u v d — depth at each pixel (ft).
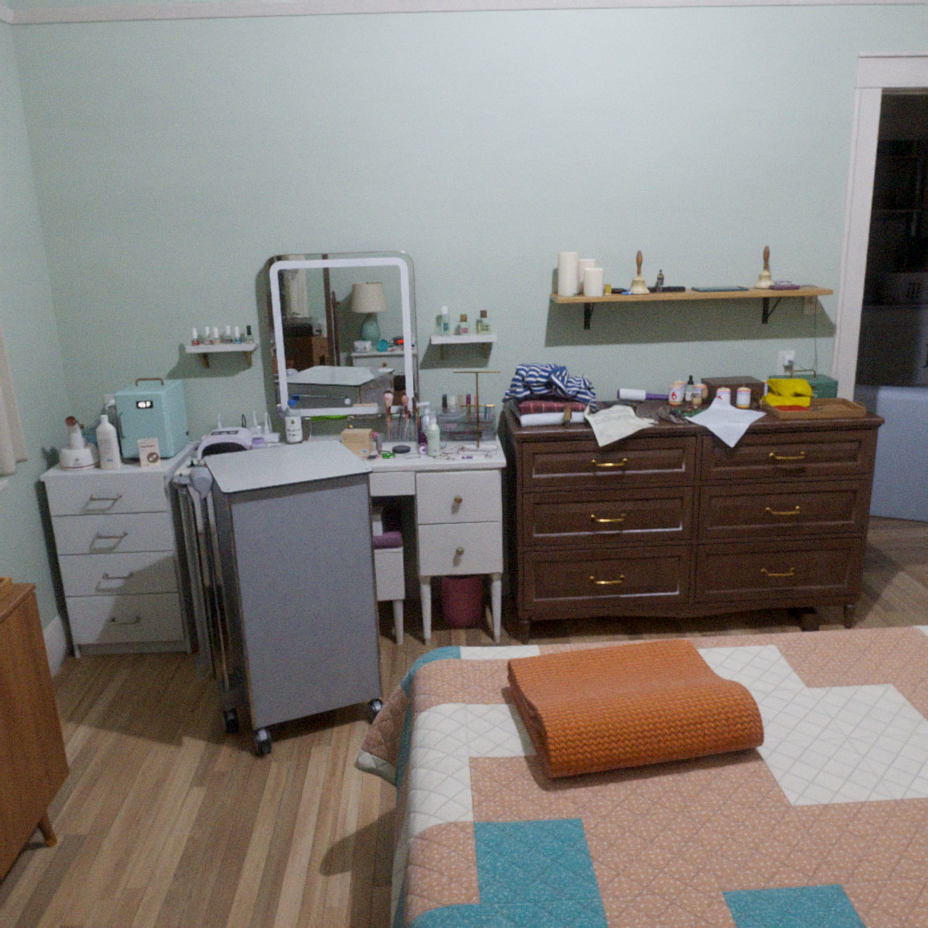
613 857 4.658
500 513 10.522
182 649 11.080
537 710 5.469
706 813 4.974
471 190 10.890
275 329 11.067
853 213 11.103
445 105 10.595
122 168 10.646
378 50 10.389
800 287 11.093
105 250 10.912
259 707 8.790
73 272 10.972
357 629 9.024
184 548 10.927
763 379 11.734
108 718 9.616
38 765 7.150
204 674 10.503
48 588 10.626
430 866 4.643
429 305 11.274
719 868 4.553
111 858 7.475
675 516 10.552
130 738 9.231
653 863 4.605
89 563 10.560
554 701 5.537
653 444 10.266
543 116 10.677
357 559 8.824
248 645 8.574
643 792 5.174
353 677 9.146
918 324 19.939
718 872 4.526
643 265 11.239
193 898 7.008
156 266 10.994
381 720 7.004
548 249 11.134
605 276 11.260
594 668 6.116
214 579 8.777
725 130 10.807
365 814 7.954
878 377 20.145
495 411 11.709
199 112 10.502
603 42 10.464
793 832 4.797
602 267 11.225
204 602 8.373
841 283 11.319
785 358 11.545
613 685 5.859
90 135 10.523
